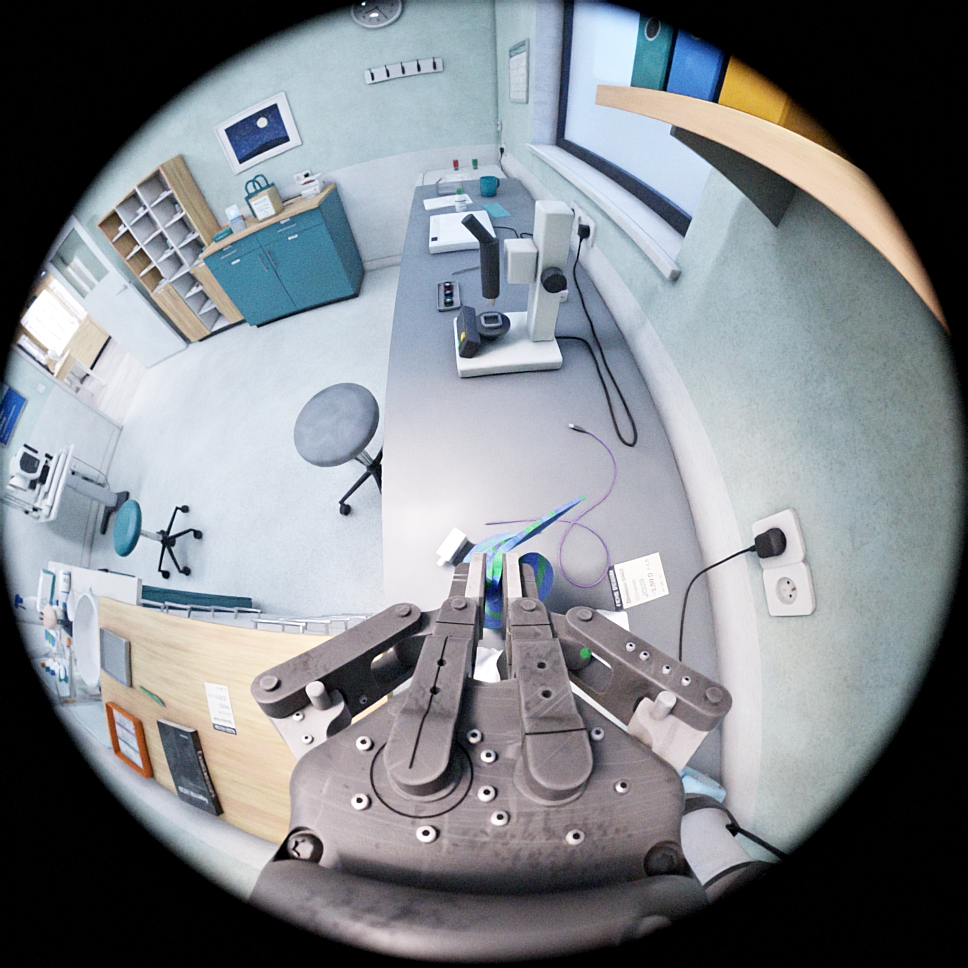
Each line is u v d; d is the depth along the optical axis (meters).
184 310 1.761
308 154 1.198
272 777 0.305
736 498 0.379
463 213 0.904
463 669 0.065
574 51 0.388
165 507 1.514
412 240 0.890
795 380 0.239
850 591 0.166
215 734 0.327
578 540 0.486
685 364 0.464
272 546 1.400
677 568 0.455
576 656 0.087
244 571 1.347
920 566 0.082
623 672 0.069
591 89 0.466
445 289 0.718
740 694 0.318
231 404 1.807
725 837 0.093
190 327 1.952
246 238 1.331
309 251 1.602
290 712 0.054
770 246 0.207
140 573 1.320
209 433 1.724
